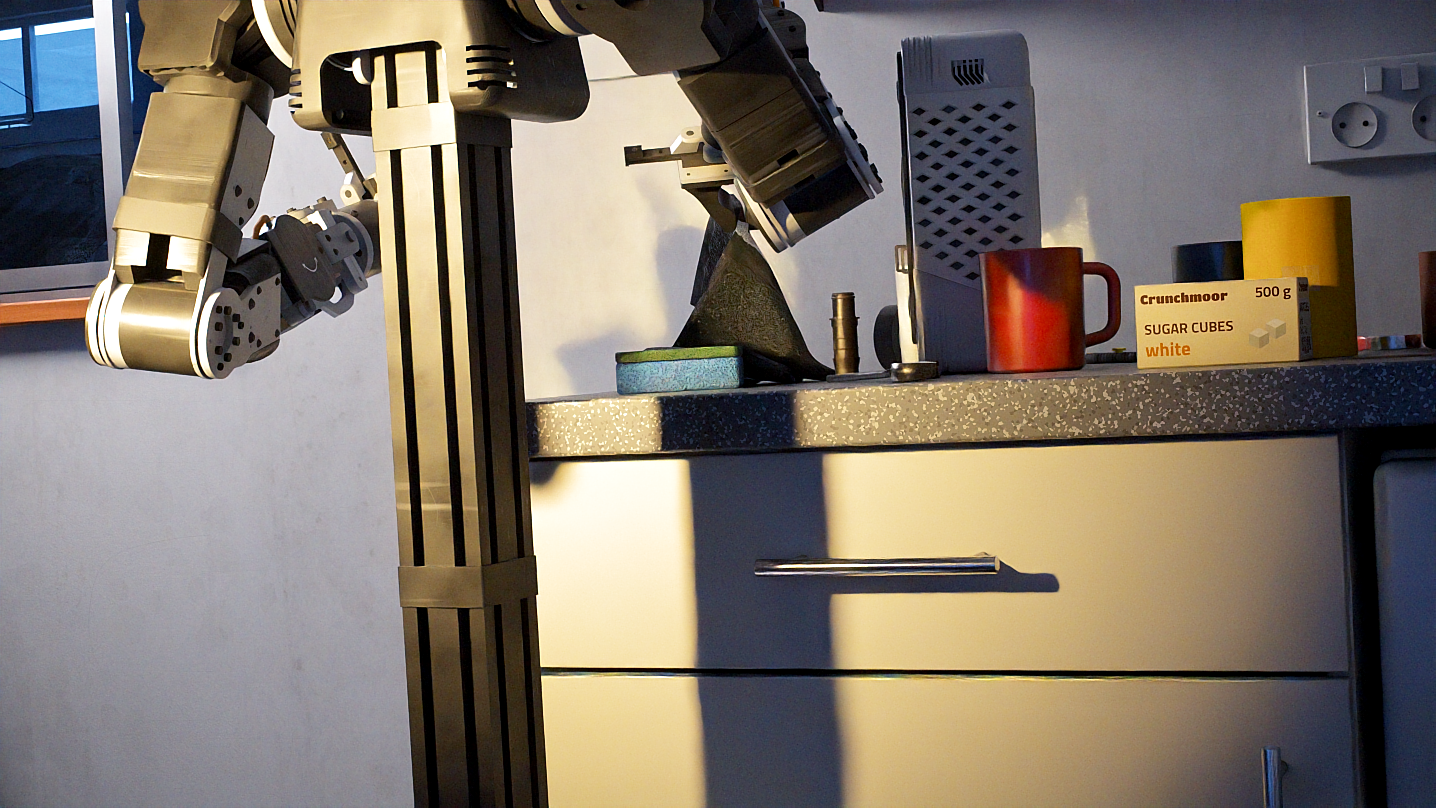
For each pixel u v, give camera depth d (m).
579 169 2.109
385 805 2.228
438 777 1.314
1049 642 1.420
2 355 2.391
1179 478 1.383
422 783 1.320
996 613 1.433
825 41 2.006
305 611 2.254
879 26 1.985
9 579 2.402
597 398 1.521
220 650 2.297
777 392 1.463
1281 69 1.849
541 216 2.127
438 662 1.310
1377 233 1.825
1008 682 1.432
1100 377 1.378
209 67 1.329
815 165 1.342
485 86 1.316
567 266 2.118
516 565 1.324
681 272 2.072
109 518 2.345
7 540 2.401
